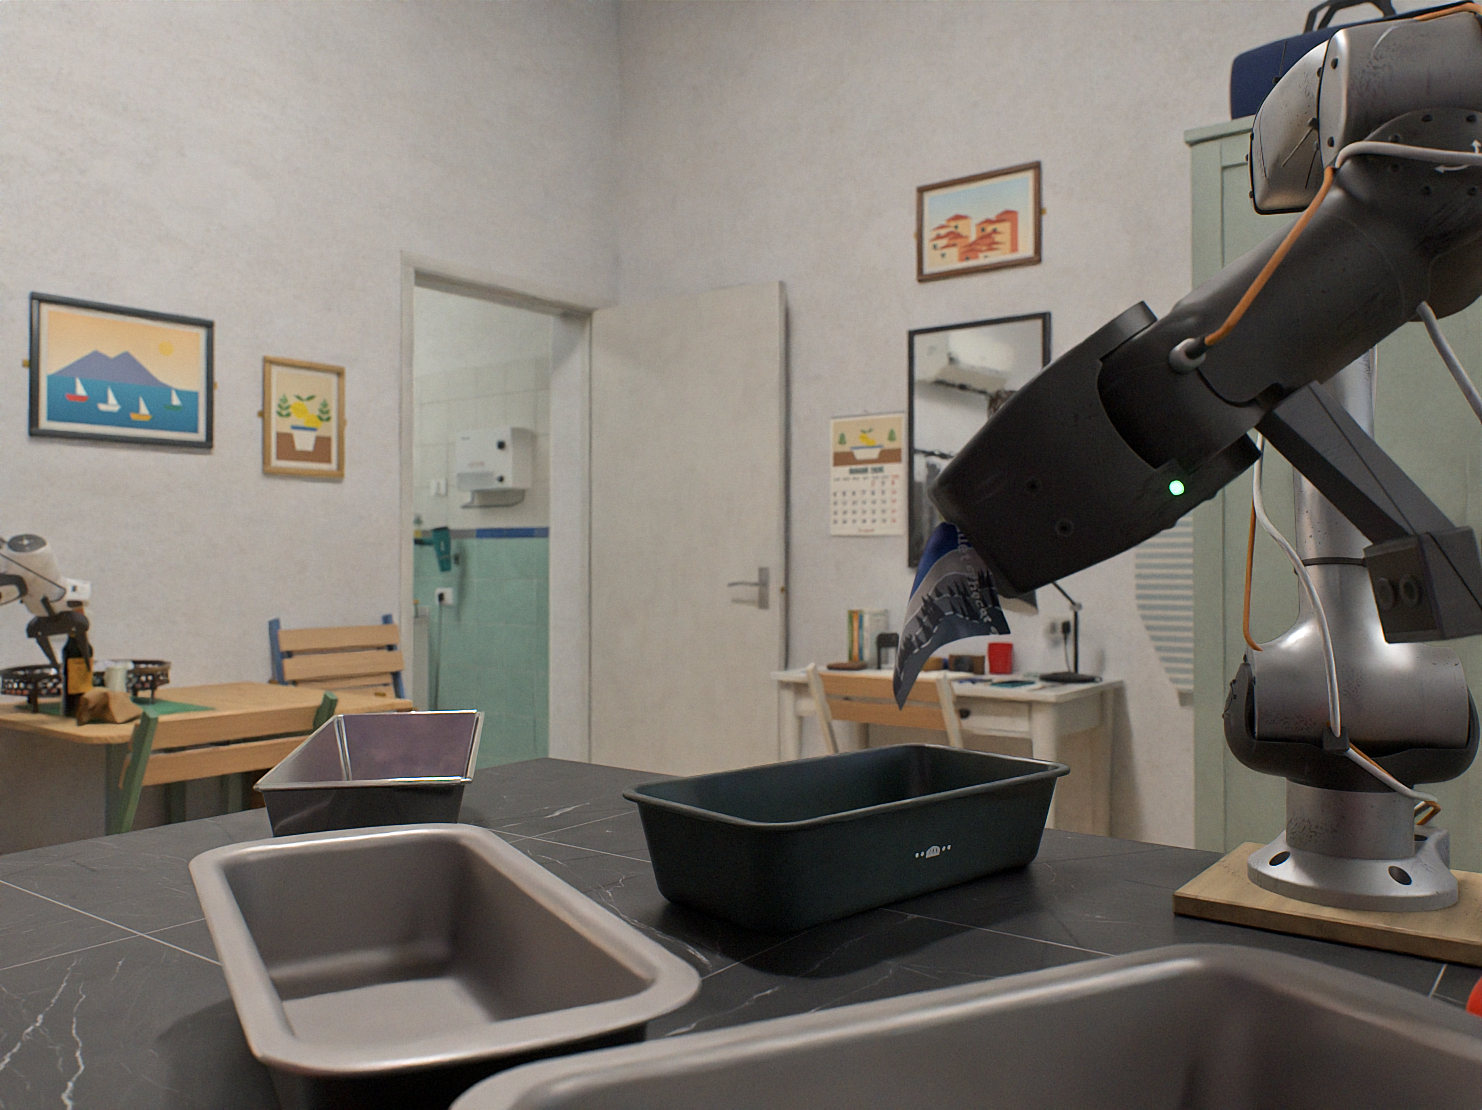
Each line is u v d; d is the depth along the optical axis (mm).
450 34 4244
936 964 587
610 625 4705
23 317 3140
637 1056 328
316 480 3812
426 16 4163
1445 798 2529
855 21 4211
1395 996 373
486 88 4370
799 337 4345
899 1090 355
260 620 3658
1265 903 647
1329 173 507
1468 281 517
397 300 4059
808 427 4317
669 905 687
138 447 3372
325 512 3837
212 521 3541
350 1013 520
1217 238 2821
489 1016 514
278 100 3719
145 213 3393
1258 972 402
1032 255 3783
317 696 3221
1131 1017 395
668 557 4535
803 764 797
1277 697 667
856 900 656
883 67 4138
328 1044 487
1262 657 681
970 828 716
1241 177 2797
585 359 4847
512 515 5414
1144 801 3555
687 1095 328
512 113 4467
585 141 4765
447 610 5694
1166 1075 399
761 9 4468
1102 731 3556
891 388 4105
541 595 5291
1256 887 678
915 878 688
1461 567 462
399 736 968
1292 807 684
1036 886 727
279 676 3636
